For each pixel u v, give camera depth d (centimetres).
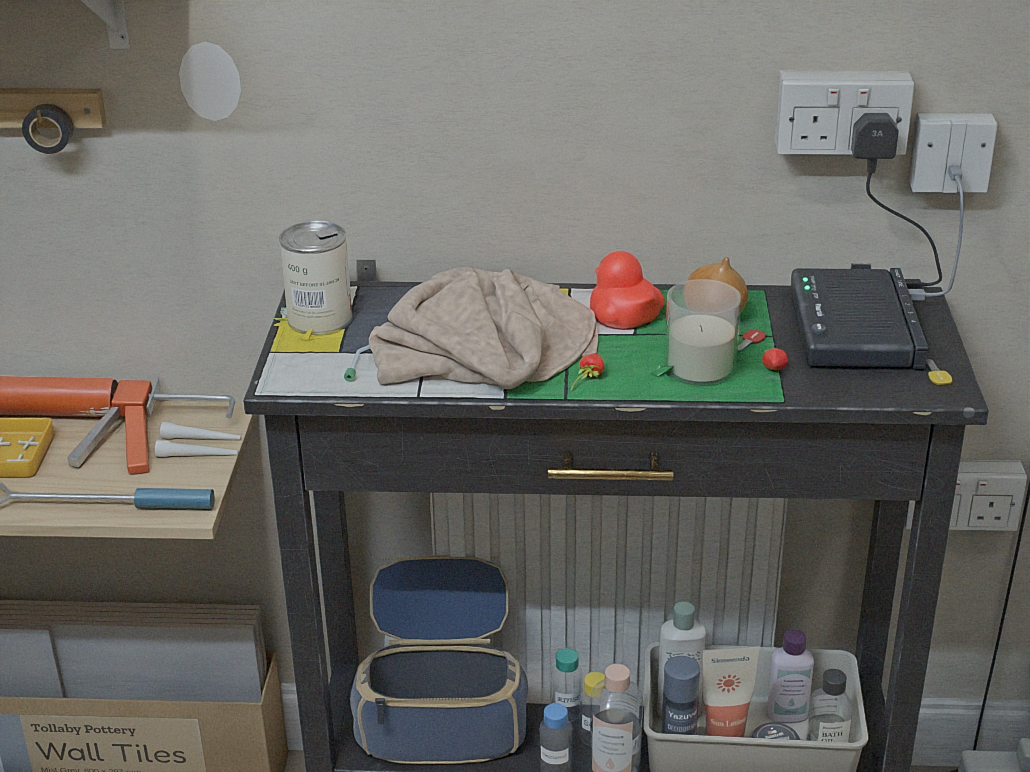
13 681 220.6
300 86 183.1
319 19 178.7
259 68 182.1
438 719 199.9
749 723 209.4
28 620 217.1
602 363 172.2
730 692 198.8
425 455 176.4
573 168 186.8
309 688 195.8
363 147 186.7
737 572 207.8
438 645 207.6
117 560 221.4
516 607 212.8
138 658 218.7
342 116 184.8
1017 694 226.4
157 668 219.5
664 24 177.1
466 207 190.2
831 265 191.9
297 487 179.7
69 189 191.4
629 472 171.3
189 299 198.7
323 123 185.3
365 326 183.9
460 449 175.8
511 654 217.1
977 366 198.3
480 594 208.1
